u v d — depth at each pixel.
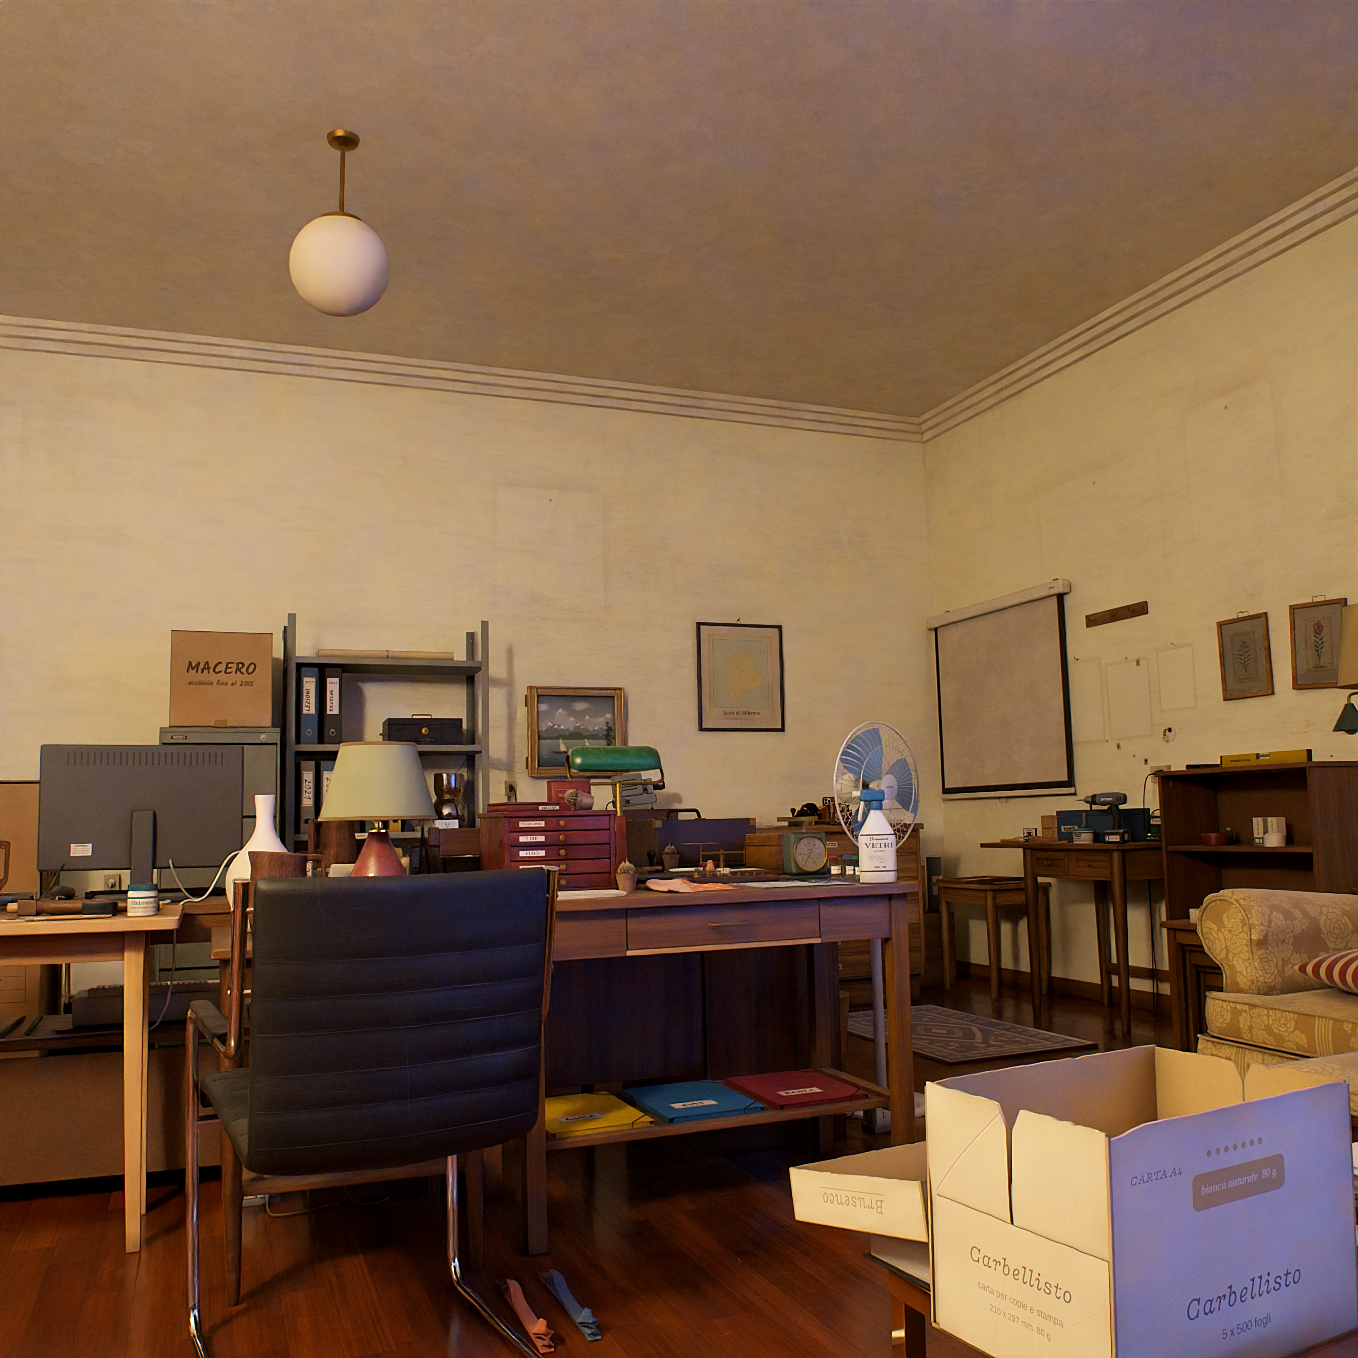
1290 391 4.573
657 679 6.208
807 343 5.765
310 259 3.711
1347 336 4.330
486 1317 2.094
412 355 5.787
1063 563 5.828
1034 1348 0.962
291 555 5.593
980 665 6.377
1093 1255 0.915
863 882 2.883
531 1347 1.950
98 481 5.311
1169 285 5.087
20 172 4.016
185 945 4.659
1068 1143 0.944
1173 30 3.424
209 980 4.675
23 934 2.404
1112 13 3.349
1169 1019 4.980
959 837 6.601
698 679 6.271
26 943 2.478
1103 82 3.684
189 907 2.976
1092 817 5.199
